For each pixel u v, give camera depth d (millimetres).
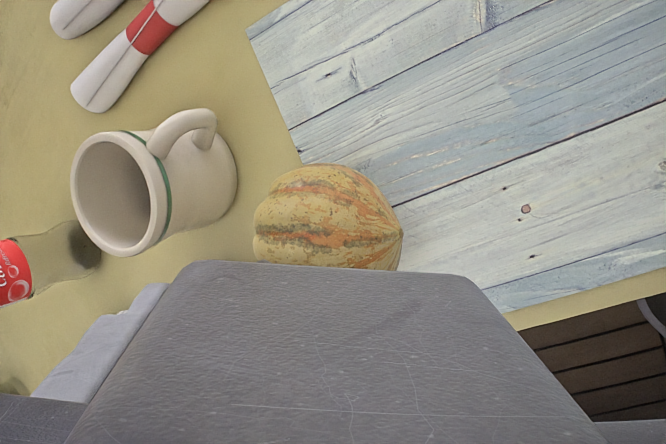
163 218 361
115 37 455
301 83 387
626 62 292
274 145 411
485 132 339
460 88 339
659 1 275
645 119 295
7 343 665
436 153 357
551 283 343
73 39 479
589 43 298
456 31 331
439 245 371
